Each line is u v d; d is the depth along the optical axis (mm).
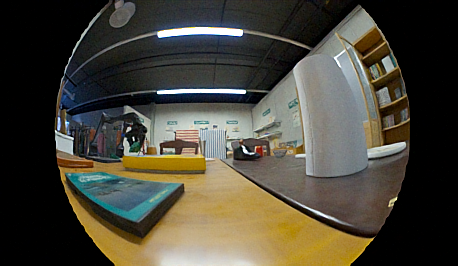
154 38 2421
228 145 6112
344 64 1224
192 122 5997
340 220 69
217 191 189
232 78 4951
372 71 786
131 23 1615
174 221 89
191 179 275
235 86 5636
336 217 76
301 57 3301
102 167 266
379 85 794
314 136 259
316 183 201
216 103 6327
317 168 245
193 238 68
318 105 250
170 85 5053
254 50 3357
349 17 822
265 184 251
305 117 291
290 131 3346
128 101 5552
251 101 6648
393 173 67
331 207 99
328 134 230
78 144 2327
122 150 1069
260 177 324
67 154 142
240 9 1961
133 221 54
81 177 79
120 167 340
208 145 2979
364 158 192
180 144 1354
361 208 65
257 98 6733
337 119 219
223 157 2998
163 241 57
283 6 1745
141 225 57
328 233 51
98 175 129
